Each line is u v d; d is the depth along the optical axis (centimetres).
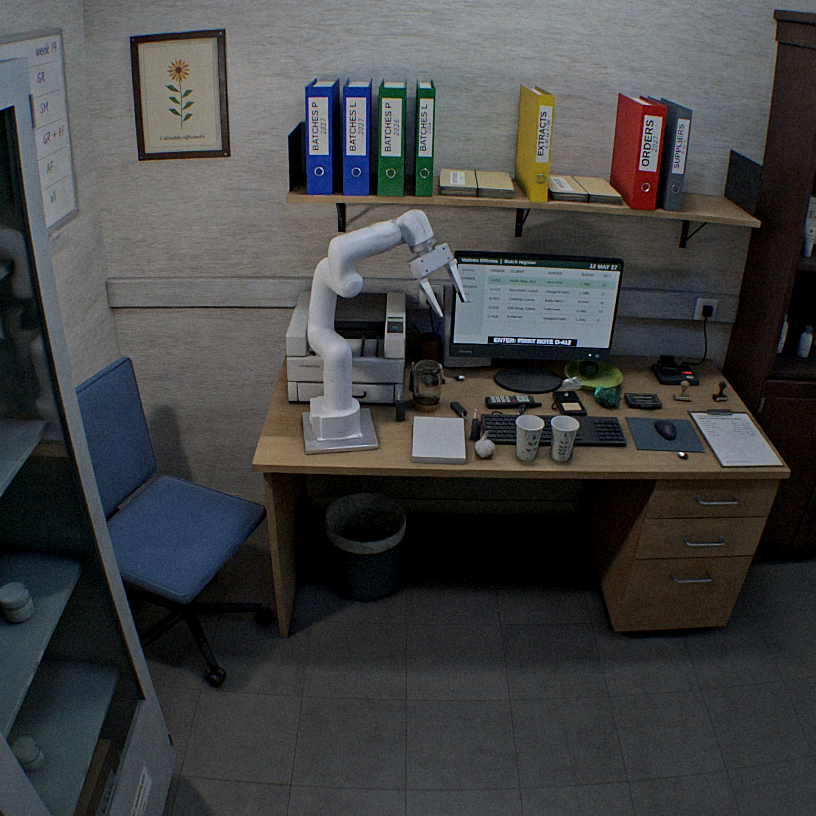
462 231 245.1
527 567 275.6
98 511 142.1
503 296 230.6
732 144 225.7
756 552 275.2
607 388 232.2
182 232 246.0
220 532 218.0
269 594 261.0
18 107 99.8
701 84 216.1
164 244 248.1
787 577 266.3
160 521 222.6
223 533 217.7
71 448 130.0
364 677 229.5
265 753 202.6
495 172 229.5
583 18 207.8
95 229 238.8
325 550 282.6
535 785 193.9
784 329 238.9
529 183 210.3
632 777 194.3
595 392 233.0
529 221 242.7
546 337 237.4
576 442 211.8
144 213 242.4
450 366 253.2
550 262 224.5
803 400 233.3
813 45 181.1
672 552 220.0
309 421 218.7
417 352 263.0
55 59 191.0
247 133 228.9
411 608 256.8
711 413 227.8
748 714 210.7
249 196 239.7
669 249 246.0
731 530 215.7
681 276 250.8
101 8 206.2
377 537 271.7
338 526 264.1
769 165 221.7
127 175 235.4
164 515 224.9
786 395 232.9
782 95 207.0
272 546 222.3
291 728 211.1
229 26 211.0
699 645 238.6
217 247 248.8
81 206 225.5
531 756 202.9
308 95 195.5
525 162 215.0
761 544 266.6
